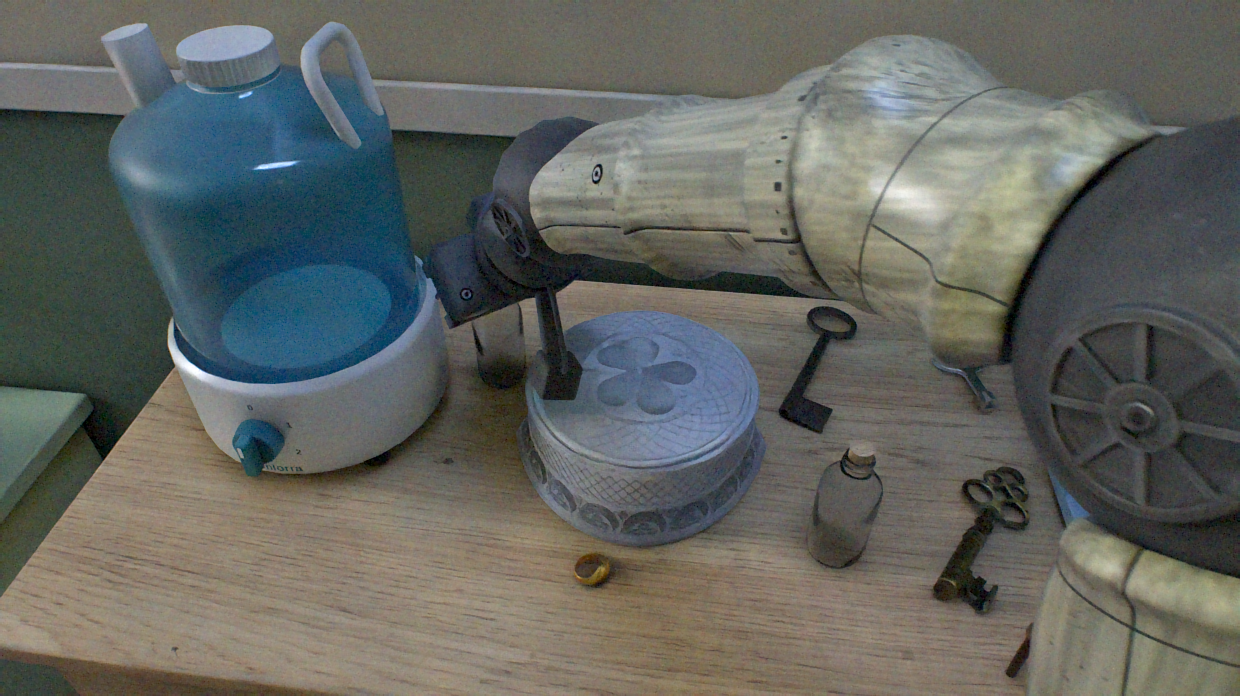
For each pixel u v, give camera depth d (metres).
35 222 0.849
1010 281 0.184
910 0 0.608
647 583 0.544
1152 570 0.163
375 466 0.617
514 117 0.699
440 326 0.631
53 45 0.714
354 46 0.498
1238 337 0.137
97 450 1.097
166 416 0.654
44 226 0.852
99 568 0.549
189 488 0.600
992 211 0.184
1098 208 0.168
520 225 0.402
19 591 0.535
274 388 0.538
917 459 0.625
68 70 0.719
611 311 0.756
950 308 0.194
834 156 0.217
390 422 0.594
